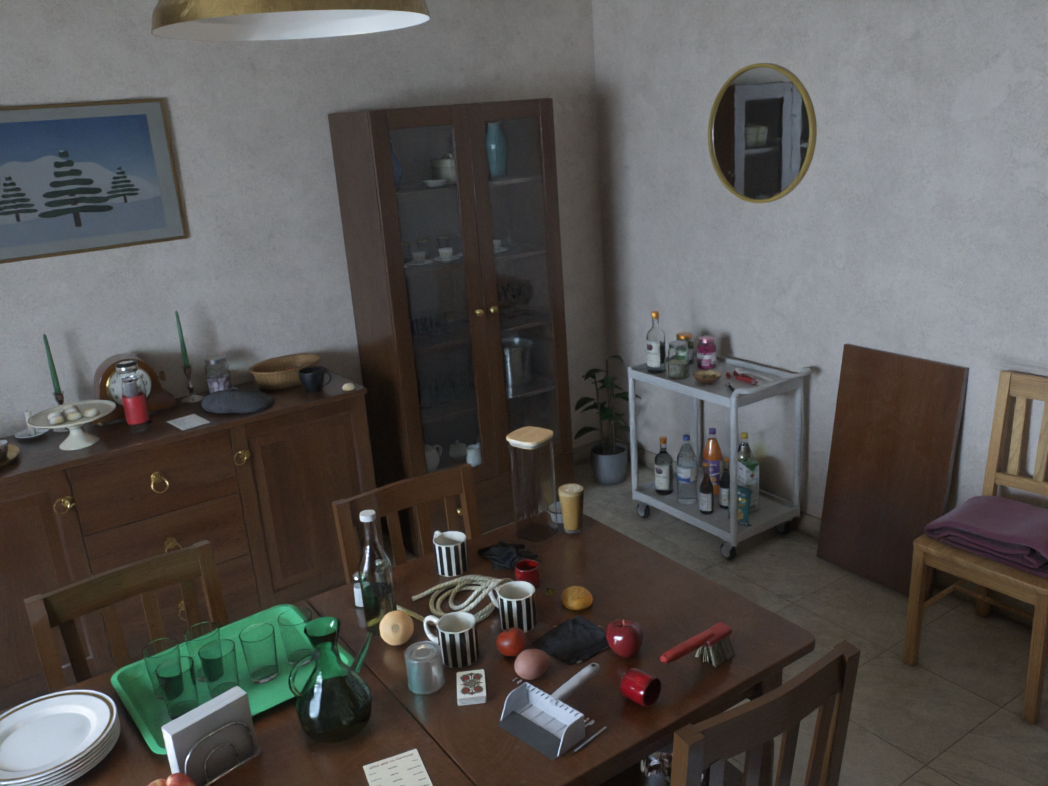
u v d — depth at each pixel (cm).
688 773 139.6
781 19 343.5
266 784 157.8
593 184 453.1
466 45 397.1
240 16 158.4
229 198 353.2
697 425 426.1
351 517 235.2
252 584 342.4
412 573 226.7
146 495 312.5
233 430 325.3
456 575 223.7
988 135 288.7
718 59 373.4
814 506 385.4
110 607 206.1
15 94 305.6
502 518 418.1
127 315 340.9
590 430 449.0
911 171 313.5
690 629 194.3
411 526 392.3
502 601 196.0
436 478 247.6
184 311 352.6
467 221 368.7
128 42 321.7
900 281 326.8
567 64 429.2
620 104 429.2
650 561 224.0
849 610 331.8
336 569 362.4
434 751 162.9
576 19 426.7
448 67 394.4
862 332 345.3
